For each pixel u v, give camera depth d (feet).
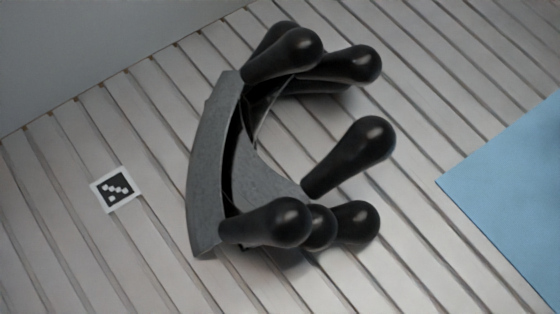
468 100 3.238
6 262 2.797
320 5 3.596
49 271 2.775
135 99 3.267
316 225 2.517
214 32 3.498
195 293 2.722
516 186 2.955
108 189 2.992
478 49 3.419
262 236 2.420
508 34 3.479
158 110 3.232
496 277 2.774
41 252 2.824
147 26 3.233
